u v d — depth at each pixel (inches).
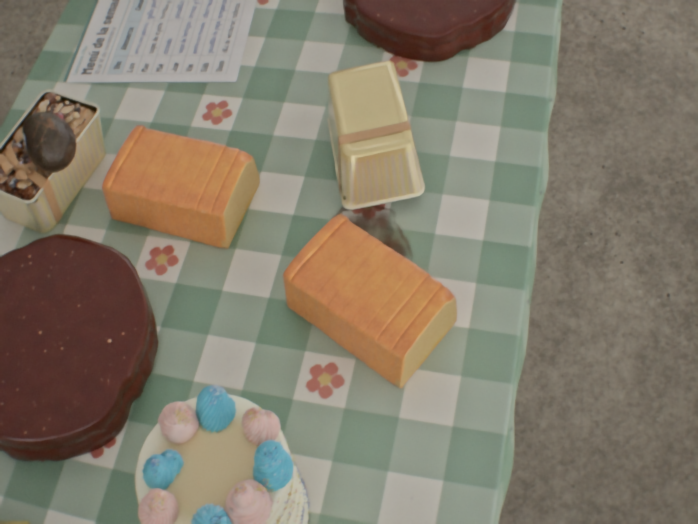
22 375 42.48
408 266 43.45
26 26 106.10
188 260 47.81
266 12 57.72
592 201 85.21
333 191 49.46
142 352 43.09
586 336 77.67
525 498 70.48
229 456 37.03
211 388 37.56
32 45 104.05
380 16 53.65
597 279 80.61
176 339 45.29
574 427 73.31
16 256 46.36
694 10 98.25
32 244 46.70
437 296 42.54
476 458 40.70
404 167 46.67
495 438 41.14
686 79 92.68
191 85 54.75
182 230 48.06
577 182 86.54
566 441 72.72
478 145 50.37
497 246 46.70
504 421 41.55
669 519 68.35
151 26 57.94
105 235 49.17
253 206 49.36
